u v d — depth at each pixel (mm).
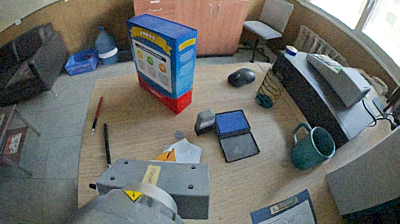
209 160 329
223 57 1965
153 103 416
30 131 1031
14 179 688
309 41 1386
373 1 506
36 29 983
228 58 1961
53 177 838
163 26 263
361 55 867
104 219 65
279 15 1611
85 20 1377
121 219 69
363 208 164
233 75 471
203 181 156
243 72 473
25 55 1077
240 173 313
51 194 751
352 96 308
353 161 219
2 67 951
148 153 327
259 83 506
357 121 306
